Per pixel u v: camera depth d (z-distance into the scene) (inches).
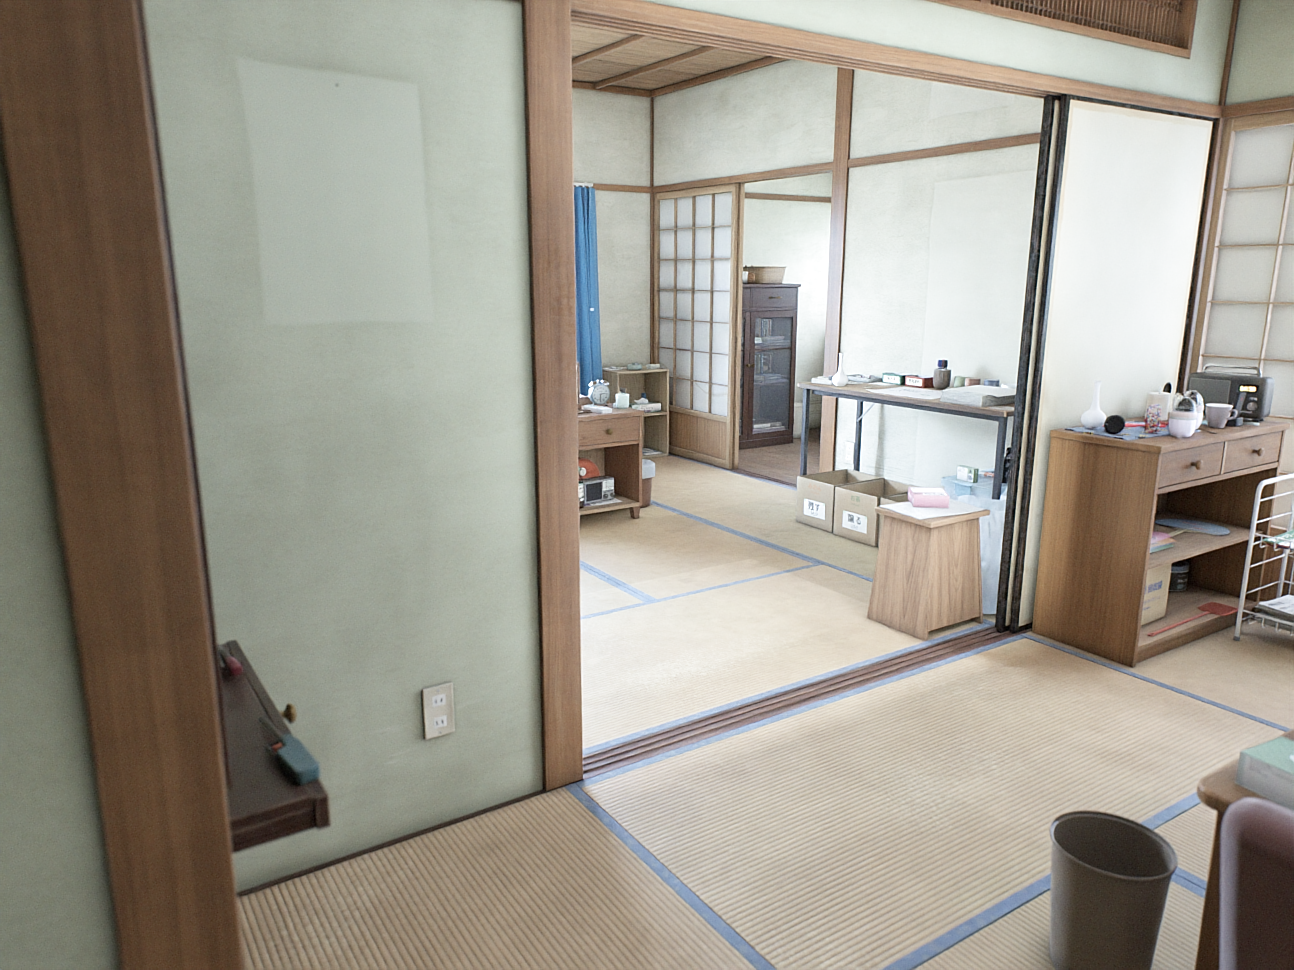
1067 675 124.96
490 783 93.35
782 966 72.55
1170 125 136.69
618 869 84.16
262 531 76.58
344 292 76.61
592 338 259.97
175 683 37.53
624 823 91.14
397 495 82.34
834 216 210.48
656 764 102.03
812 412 321.26
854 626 141.96
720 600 153.13
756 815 92.52
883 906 79.41
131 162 33.43
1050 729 110.19
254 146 71.00
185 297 70.33
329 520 79.44
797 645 134.66
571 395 89.40
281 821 50.26
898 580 139.85
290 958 73.50
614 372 261.07
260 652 78.35
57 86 31.89
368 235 76.82
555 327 87.10
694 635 138.31
